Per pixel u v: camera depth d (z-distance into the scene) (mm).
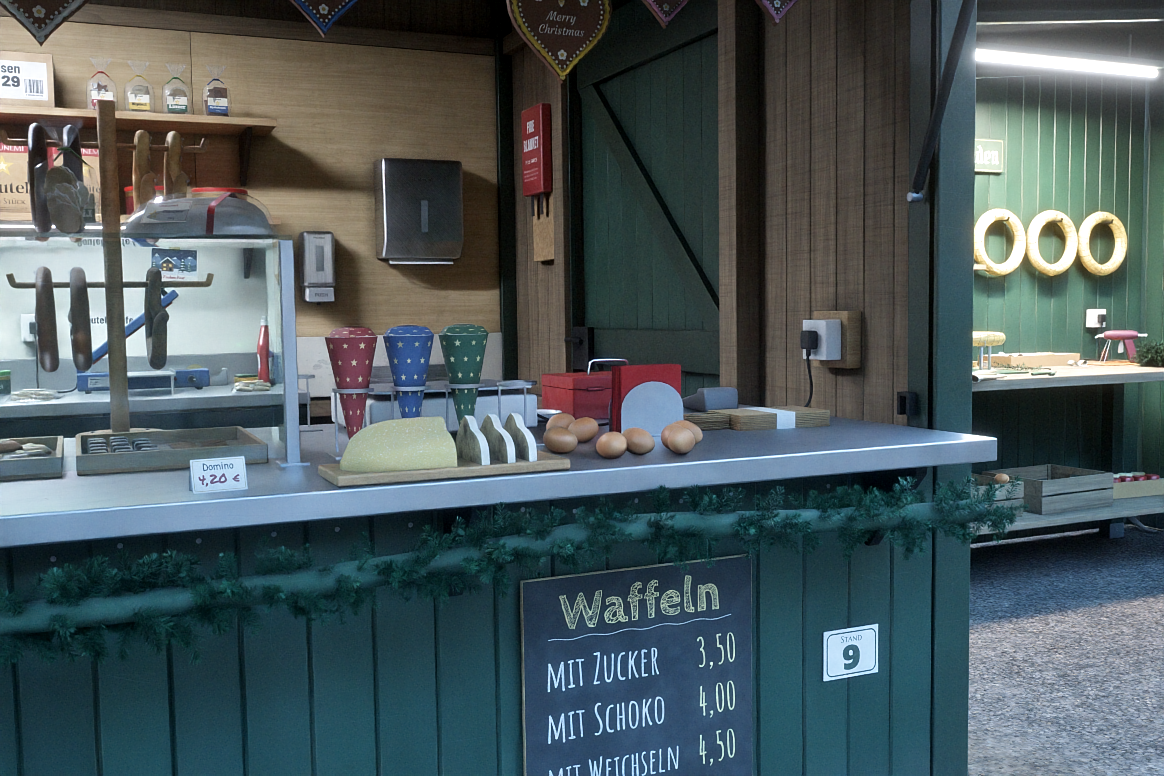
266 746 1647
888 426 2172
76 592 1325
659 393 2064
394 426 1602
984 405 5239
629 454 1816
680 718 1905
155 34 3686
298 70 3876
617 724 1857
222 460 1512
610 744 1854
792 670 2015
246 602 1406
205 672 1606
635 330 3294
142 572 1401
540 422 2317
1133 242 5556
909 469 1935
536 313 4054
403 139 4037
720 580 1920
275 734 1651
